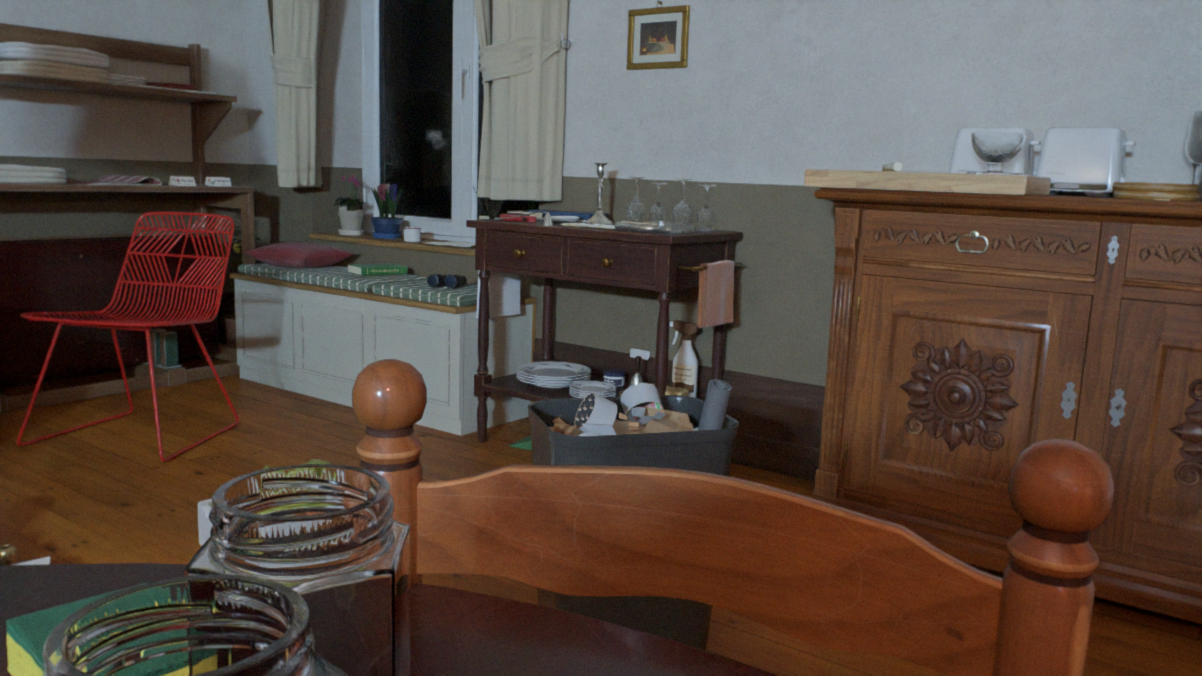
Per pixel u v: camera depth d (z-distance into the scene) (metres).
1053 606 0.393
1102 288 2.109
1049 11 2.555
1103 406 2.136
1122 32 2.461
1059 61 2.555
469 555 0.530
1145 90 2.446
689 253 2.952
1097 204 2.038
